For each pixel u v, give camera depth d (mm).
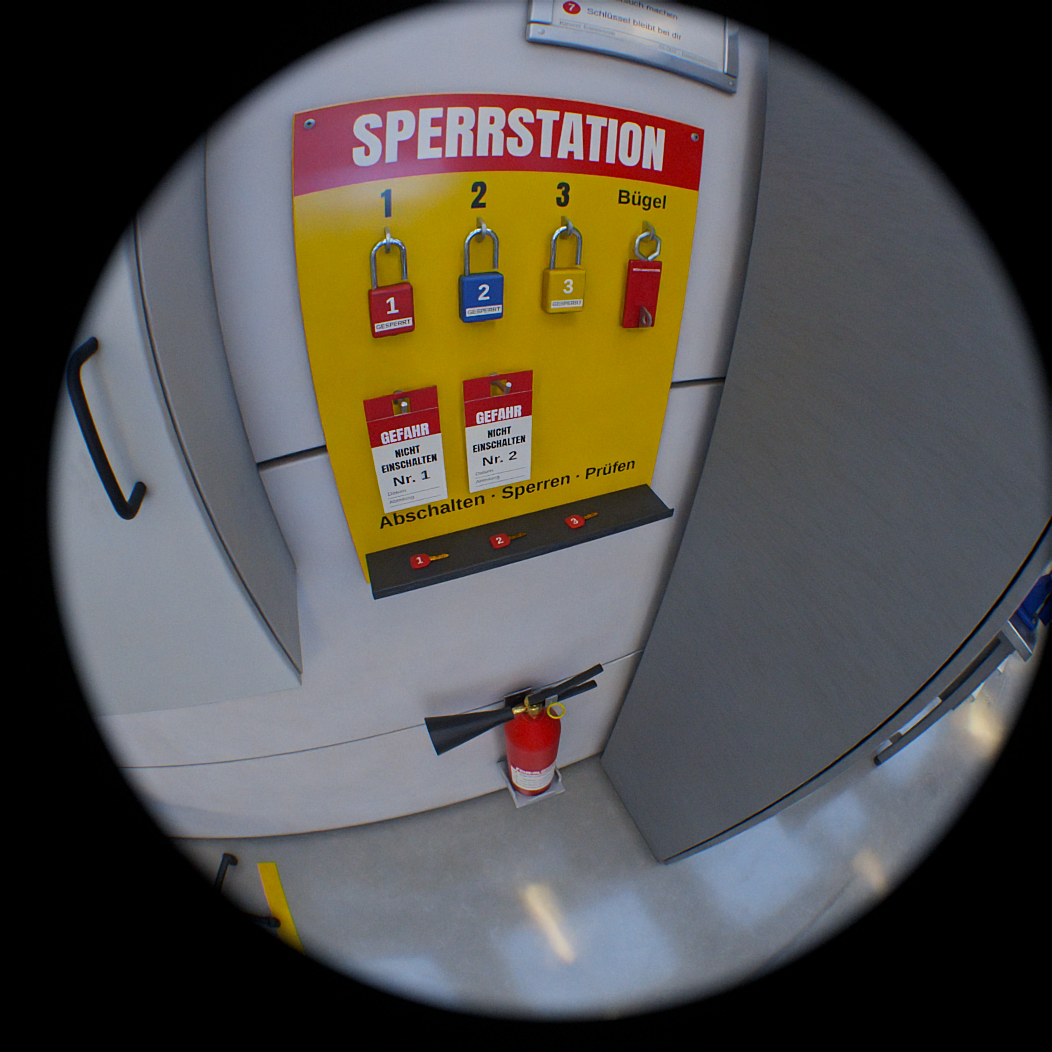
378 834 1108
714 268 476
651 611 899
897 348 312
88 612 208
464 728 703
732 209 430
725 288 500
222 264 266
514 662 804
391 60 214
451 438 469
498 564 513
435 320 385
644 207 388
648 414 563
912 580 344
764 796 605
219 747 623
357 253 315
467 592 637
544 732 787
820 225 340
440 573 487
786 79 270
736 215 437
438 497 486
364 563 517
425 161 287
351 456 430
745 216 442
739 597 617
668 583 792
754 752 625
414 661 685
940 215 210
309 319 331
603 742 1350
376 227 308
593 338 466
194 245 214
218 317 289
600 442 559
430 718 708
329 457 420
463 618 668
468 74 249
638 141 337
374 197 290
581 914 958
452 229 338
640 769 1079
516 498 557
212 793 717
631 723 1072
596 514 581
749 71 304
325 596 531
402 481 454
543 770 883
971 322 226
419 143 274
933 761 1205
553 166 331
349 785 898
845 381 382
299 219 272
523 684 871
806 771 510
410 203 307
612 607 823
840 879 926
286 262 297
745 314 484
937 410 288
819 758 485
